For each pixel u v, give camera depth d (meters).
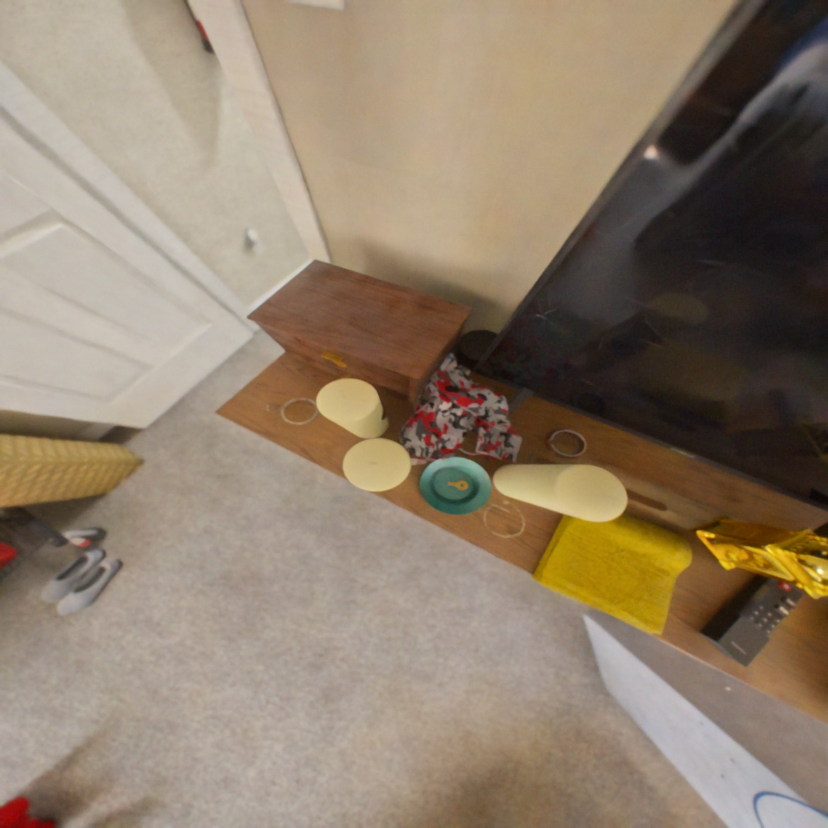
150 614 0.969
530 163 0.228
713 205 0.124
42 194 0.634
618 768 0.819
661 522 0.364
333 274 0.358
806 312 0.147
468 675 0.904
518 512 0.369
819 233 0.117
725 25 0.085
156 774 0.812
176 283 0.983
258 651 0.928
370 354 0.307
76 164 0.660
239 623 0.959
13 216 0.619
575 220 0.253
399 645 0.935
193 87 0.797
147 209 0.823
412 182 0.288
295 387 0.445
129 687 0.890
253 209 1.149
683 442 0.326
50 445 0.933
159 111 0.774
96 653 0.925
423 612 0.973
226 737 0.844
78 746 0.835
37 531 0.939
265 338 1.455
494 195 0.264
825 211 0.111
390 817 0.779
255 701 0.877
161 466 1.180
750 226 0.125
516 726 0.855
